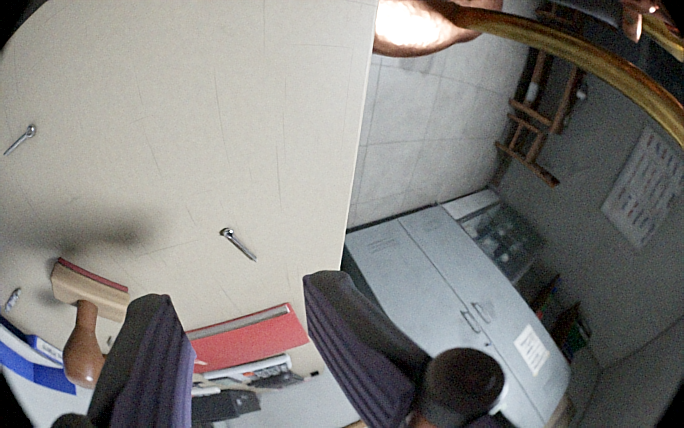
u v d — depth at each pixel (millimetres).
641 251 569
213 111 65
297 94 76
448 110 1125
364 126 975
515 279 1210
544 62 960
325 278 56
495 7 276
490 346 850
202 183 81
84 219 53
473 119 1276
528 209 1751
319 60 70
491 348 841
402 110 998
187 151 69
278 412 863
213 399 412
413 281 1151
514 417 518
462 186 1837
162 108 54
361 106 92
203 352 172
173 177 72
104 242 66
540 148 1382
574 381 774
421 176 1438
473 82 1045
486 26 233
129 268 83
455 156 1467
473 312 1004
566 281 1365
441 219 1560
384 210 1508
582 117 981
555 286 1304
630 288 640
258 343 207
